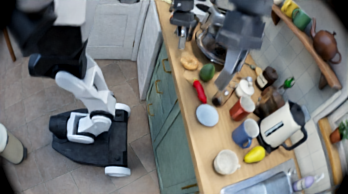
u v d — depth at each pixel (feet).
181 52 2.930
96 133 3.504
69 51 1.431
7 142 2.368
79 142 3.751
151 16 4.145
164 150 3.629
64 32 1.177
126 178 4.152
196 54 3.023
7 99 3.802
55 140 3.463
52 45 1.285
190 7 2.107
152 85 4.588
